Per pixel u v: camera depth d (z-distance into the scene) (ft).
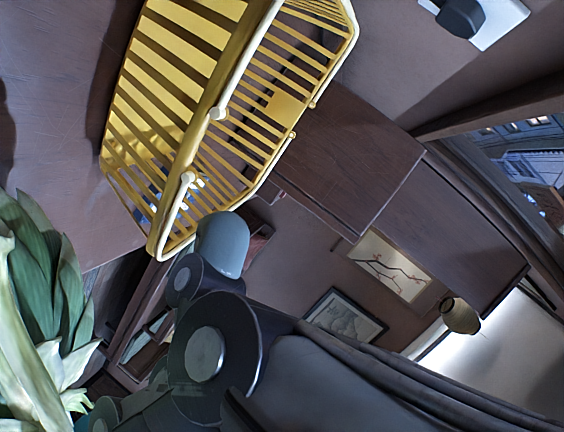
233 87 0.288
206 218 0.255
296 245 7.703
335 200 1.060
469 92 1.051
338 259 7.542
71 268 0.243
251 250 7.412
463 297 3.109
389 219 3.145
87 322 0.260
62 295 0.217
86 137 0.448
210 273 0.218
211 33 0.540
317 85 0.662
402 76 1.438
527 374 3.934
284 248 7.786
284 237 7.729
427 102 1.514
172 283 0.230
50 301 0.192
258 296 8.217
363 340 7.794
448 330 7.161
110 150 0.446
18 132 0.301
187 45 0.507
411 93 1.571
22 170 0.347
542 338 4.168
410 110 1.865
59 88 0.327
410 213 3.084
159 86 0.527
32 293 0.167
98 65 0.366
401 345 7.624
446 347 6.894
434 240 3.076
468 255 3.016
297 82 1.033
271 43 0.820
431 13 0.761
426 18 0.807
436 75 1.145
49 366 0.164
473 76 0.919
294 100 0.693
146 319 6.810
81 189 0.522
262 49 0.647
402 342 7.601
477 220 2.927
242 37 0.261
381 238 7.170
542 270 2.802
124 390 10.511
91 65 0.353
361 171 1.035
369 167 1.029
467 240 2.991
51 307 0.192
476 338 6.076
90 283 5.564
